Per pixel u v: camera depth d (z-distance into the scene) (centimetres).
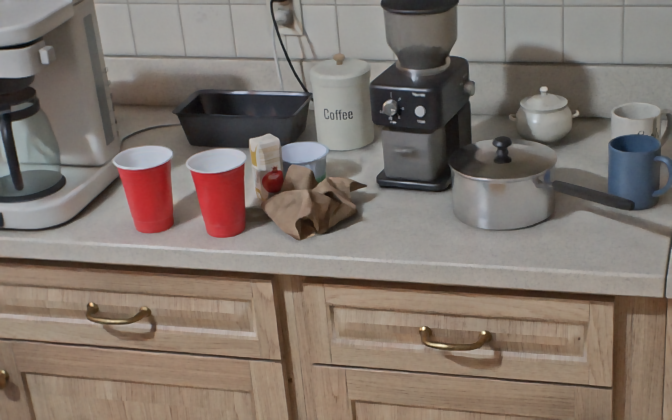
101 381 222.1
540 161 197.5
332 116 228.7
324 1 241.8
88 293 213.5
